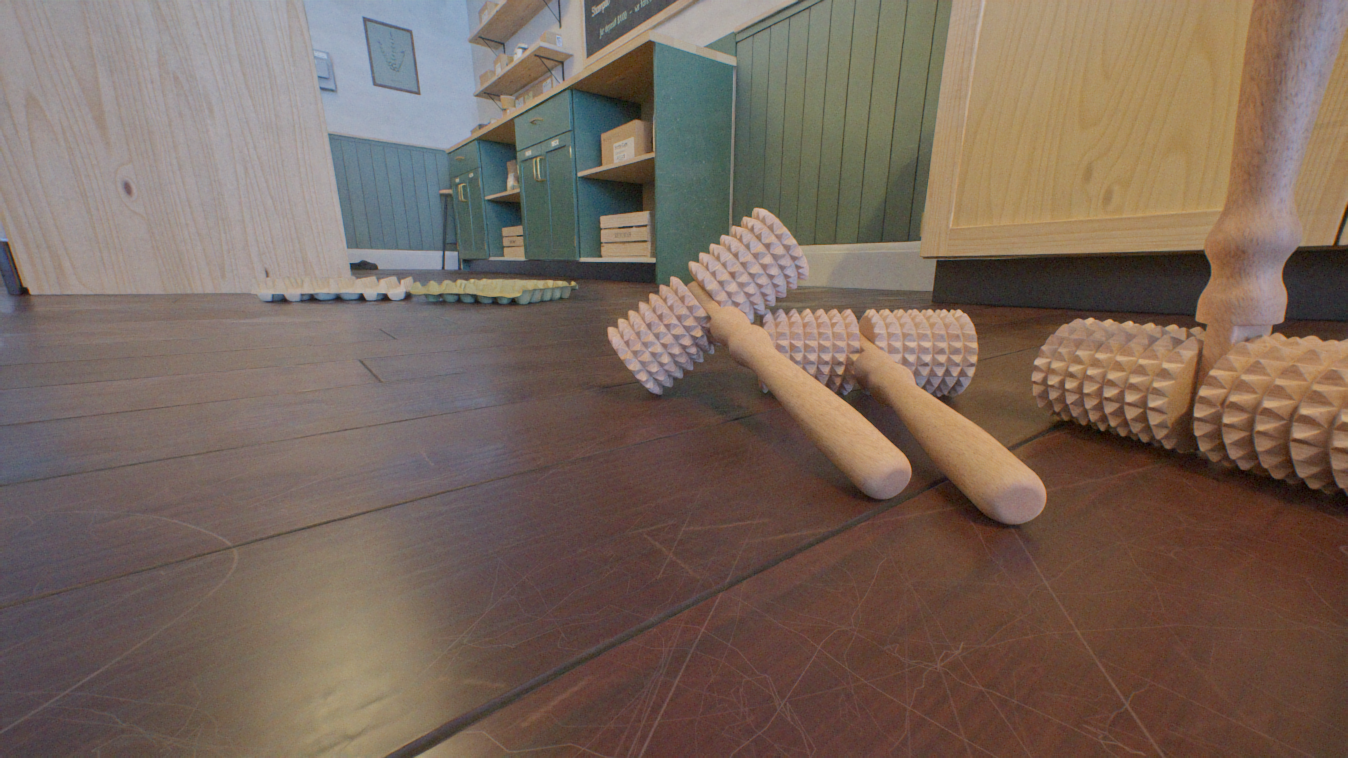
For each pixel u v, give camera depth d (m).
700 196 2.262
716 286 0.361
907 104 1.701
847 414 0.243
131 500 0.232
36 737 0.123
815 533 0.199
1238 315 0.256
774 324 0.384
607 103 2.673
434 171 4.654
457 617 0.153
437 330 0.754
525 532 0.199
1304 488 0.248
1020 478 0.199
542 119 2.801
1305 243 0.794
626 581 0.169
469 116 4.759
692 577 0.171
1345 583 0.179
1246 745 0.120
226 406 0.369
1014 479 0.199
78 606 0.165
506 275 3.257
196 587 0.171
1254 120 0.246
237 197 1.389
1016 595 0.165
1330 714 0.130
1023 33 1.020
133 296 1.249
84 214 1.256
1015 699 0.127
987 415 0.351
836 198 1.941
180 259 1.350
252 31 1.362
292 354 0.561
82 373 0.469
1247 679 0.138
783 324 0.379
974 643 0.144
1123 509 0.223
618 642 0.144
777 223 0.358
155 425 0.330
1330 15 0.229
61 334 0.679
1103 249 0.956
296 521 0.210
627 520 0.208
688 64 2.115
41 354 0.551
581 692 0.127
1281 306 0.253
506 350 0.593
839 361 0.370
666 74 2.062
